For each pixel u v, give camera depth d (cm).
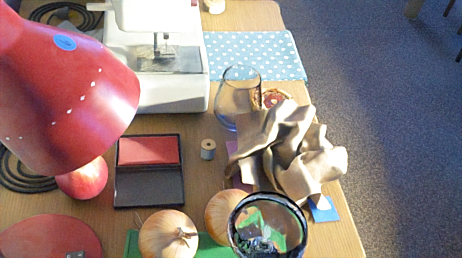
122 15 74.7
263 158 81.9
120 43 90.7
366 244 163.4
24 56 39.7
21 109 40.3
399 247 163.8
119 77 44.4
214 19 113.6
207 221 69.8
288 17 252.7
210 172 82.3
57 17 108.4
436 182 184.7
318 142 83.3
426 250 164.1
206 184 80.5
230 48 106.3
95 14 110.5
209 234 70.5
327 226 77.1
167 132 87.8
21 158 44.3
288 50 107.2
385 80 223.9
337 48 237.8
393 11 264.6
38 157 42.9
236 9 117.3
